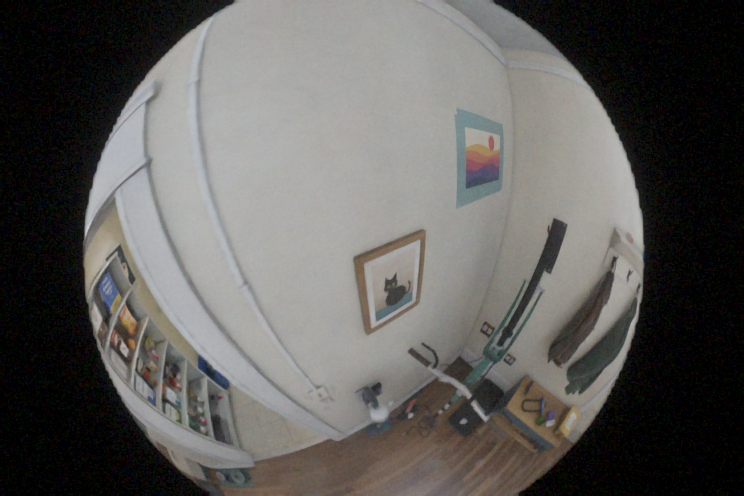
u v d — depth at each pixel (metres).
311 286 0.441
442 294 0.833
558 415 0.511
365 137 0.360
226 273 0.317
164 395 0.598
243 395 1.517
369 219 0.453
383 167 0.414
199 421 0.738
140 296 0.896
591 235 0.480
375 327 0.617
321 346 0.544
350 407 0.905
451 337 1.268
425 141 0.443
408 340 0.845
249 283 0.353
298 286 0.422
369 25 0.214
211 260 0.290
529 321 0.996
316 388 0.618
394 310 0.640
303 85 0.247
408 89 0.349
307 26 0.169
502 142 0.673
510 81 0.533
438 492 0.576
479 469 0.658
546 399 0.720
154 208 0.175
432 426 0.816
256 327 0.399
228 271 0.318
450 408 1.324
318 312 0.484
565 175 0.541
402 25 0.236
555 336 0.783
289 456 0.990
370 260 0.479
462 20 0.236
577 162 0.436
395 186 0.454
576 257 0.604
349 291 0.512
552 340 0.806
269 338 0.431
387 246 0.496
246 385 0.420
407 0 0.170
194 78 0.119
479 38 0.321
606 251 0.388
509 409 0.829
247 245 0.324
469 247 0.809
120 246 0.668
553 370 0.771
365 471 0.898
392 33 0.246
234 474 0.562
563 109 0.350
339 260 0.455
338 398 0.769
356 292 0.527
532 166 0.712
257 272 0.355
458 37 0.307
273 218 0.334
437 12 0.218
